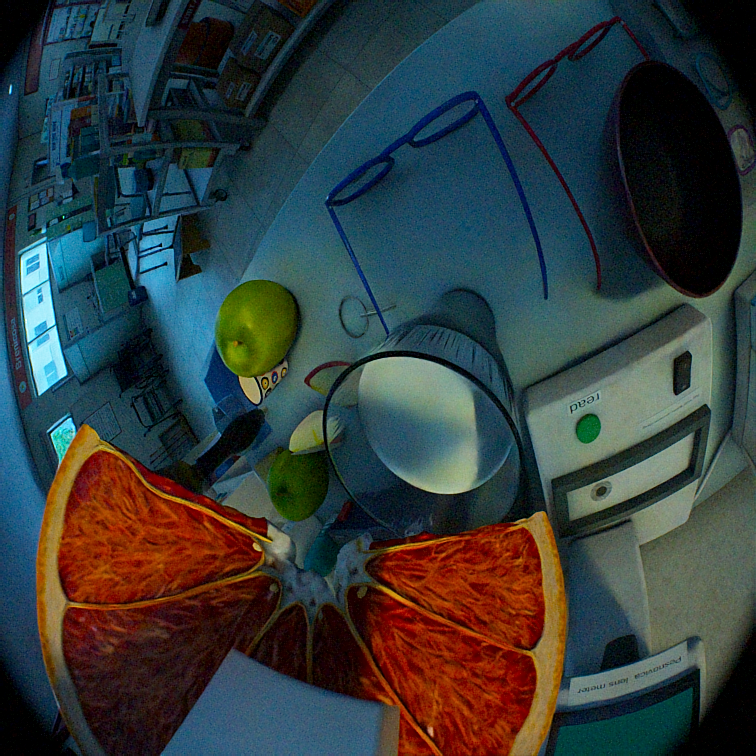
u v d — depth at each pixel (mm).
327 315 275
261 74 774
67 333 2189
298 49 790
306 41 757
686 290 57
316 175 216
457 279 198
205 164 998
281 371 323
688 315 80
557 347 175
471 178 161
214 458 305
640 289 117
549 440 162
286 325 248
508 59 102
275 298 239
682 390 84
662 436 101
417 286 217
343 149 194
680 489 90
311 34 730
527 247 160
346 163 199
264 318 224
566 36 65
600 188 111
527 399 182
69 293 2266
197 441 3650
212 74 823
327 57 774
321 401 333
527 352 190
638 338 120
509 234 164
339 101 865
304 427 320
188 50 698
